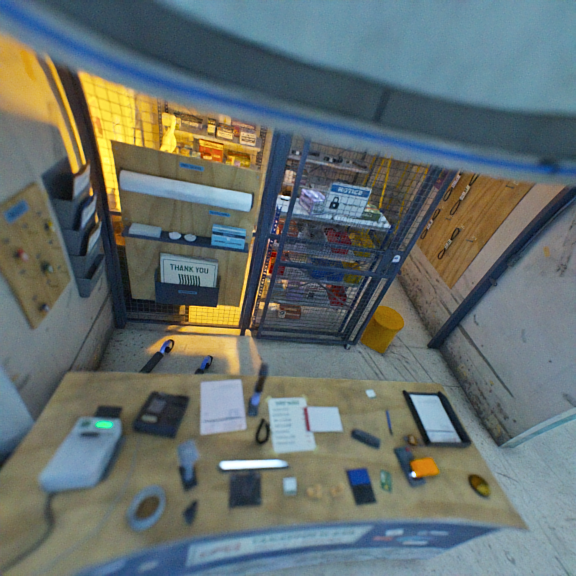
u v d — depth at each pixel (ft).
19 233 4.832
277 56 2.724
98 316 8.254
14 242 4.753
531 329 9.189
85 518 4.071
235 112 3.022
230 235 7.564
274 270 8.656
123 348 9.279
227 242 7.685
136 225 7.368
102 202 7.111
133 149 6.432
